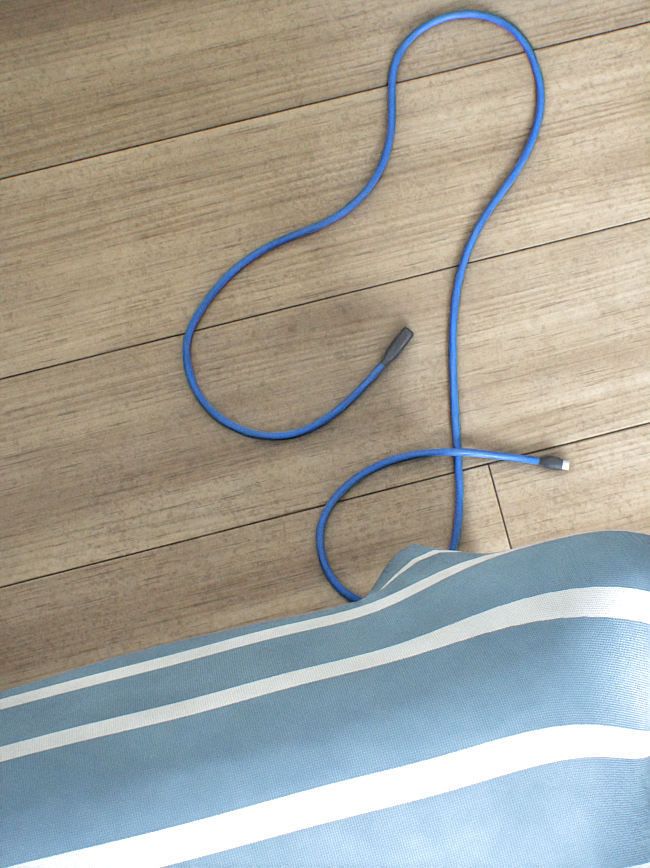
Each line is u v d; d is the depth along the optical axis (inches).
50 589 66.35
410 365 67.90
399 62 69.86
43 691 49.31
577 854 43.86
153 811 43.83
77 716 46.86
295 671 46.42
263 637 49.39
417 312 68.26
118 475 67.11
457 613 46.97
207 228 68.80
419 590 49.37
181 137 69.44
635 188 69.17
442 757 44.06
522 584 47.33
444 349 68.02
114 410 67.54
